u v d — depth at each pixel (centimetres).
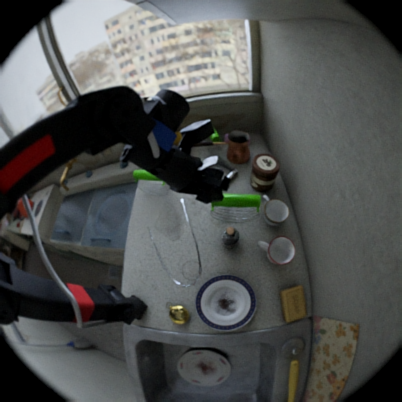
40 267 125.6
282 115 36.1
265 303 28.3
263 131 56.5
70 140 8.5
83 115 8.7
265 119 50.8
